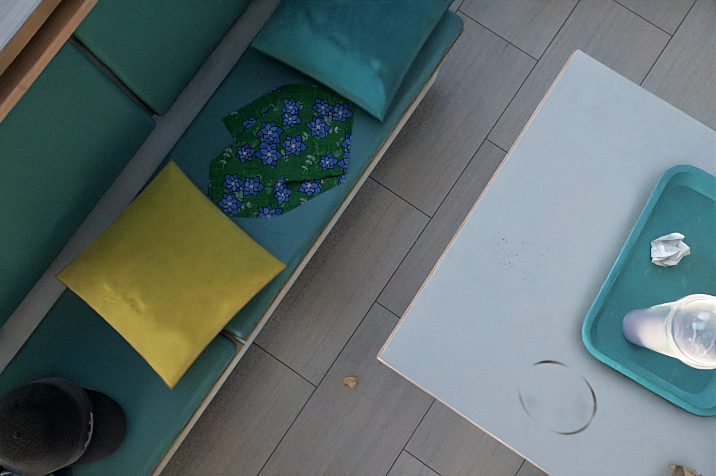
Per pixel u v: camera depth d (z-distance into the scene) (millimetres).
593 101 950
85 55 968
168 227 1092
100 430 1127
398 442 1591
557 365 894
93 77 960
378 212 1676
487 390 889
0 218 969
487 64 1736
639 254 914
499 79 1730
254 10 1310
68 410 1077
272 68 1245
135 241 1086
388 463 1584
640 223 901
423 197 1682
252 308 1177
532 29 1751
